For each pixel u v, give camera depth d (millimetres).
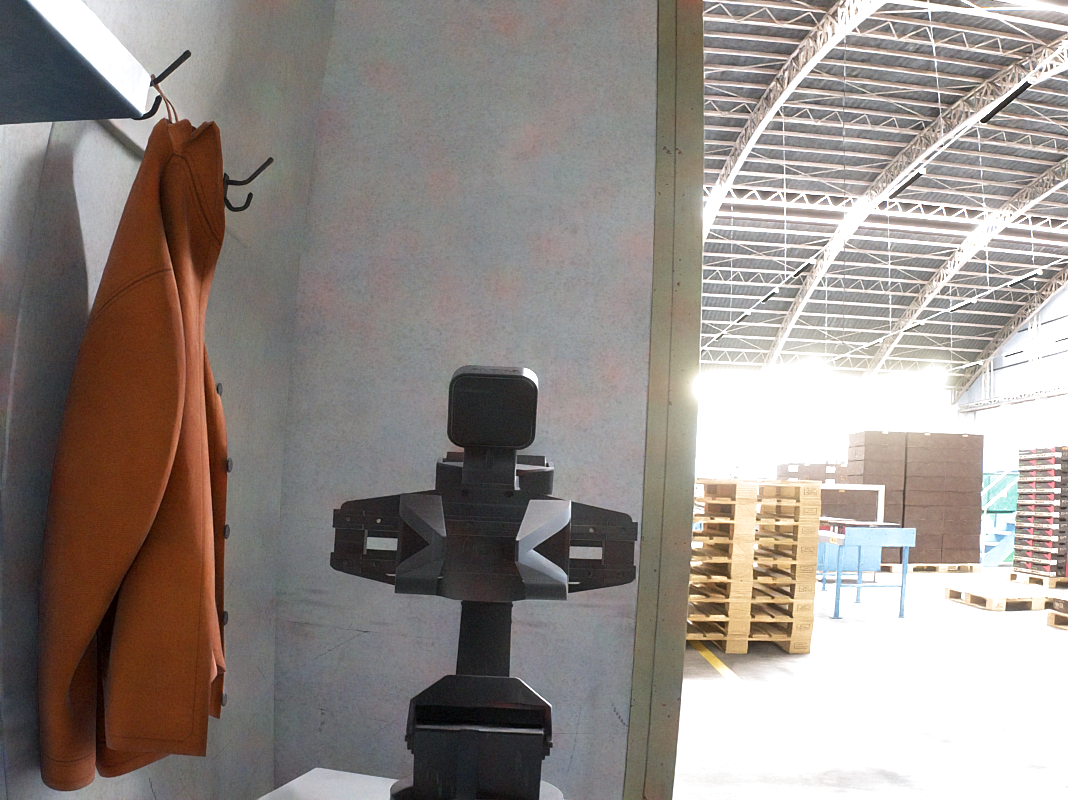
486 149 2052
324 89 2064
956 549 13459
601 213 2040
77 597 866
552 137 2056
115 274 948
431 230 2033
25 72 351
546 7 2089
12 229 848
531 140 2055
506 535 508
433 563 425
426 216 2036
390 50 2074
